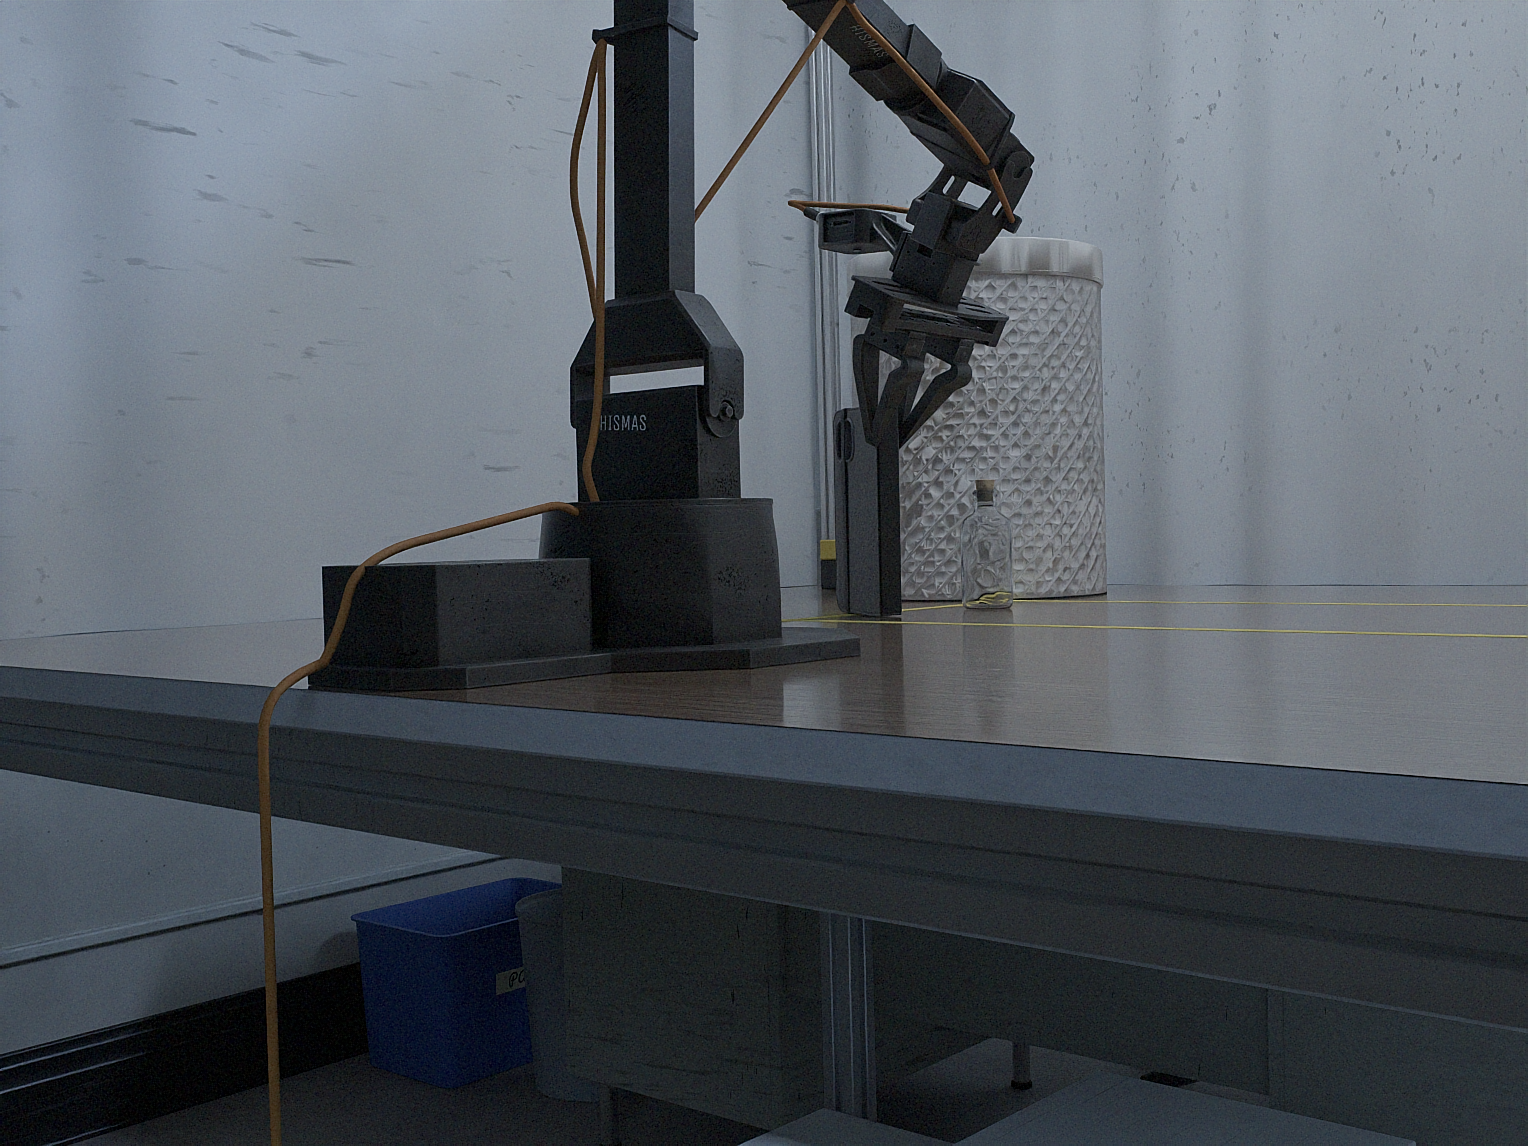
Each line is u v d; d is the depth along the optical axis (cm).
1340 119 155.1
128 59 130.4
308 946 284.8
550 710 62.8
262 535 139.1
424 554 153.5
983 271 141.0
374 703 70.2
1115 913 47.9
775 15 190.7
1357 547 155.3
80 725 90.2
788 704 61.7
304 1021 282.4
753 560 84.3
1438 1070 159.4
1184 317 164.3
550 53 165.2
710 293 182.0
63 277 127.8
